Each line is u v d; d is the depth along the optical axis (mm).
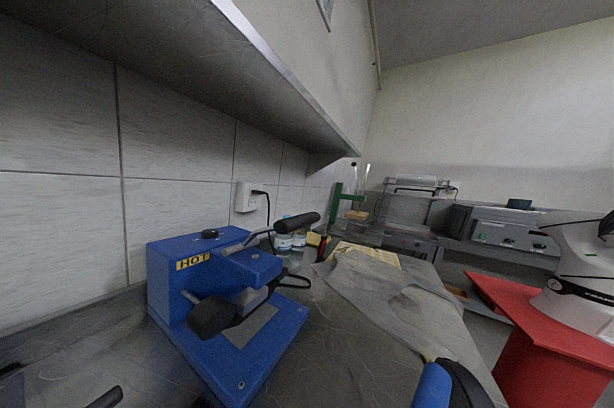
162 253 246
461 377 196
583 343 346
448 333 319
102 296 260
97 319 256
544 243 884
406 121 1518
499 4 961
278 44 457
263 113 344
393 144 1588
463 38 1186
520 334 468
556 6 945
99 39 182
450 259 1448
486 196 1299
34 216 200
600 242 382
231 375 202
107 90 225
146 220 295
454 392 194
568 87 1064
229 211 447
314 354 256
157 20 152
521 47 1145
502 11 994
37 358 215
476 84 1271
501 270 1294
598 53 999
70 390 191
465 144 1332
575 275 400
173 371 218
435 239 1118
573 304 396
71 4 144
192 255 256
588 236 393
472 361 268
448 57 1336
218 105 325
